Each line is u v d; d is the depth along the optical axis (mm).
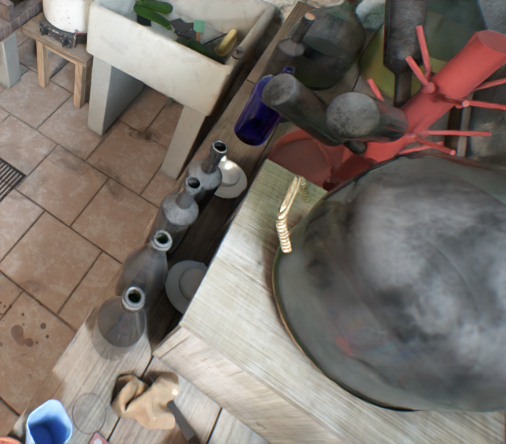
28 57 2492
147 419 711
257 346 543
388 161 465
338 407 508
